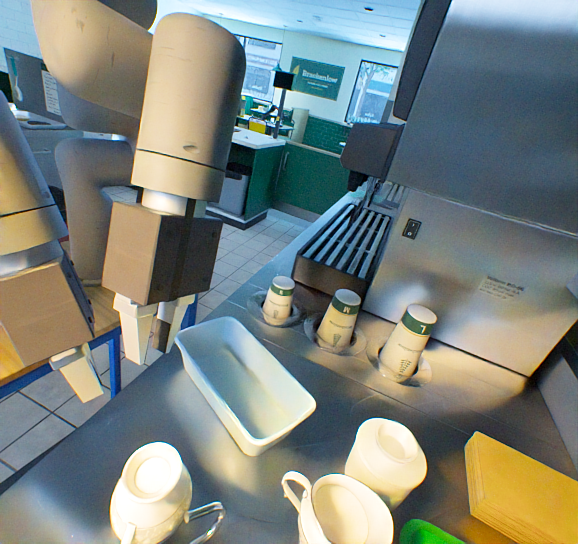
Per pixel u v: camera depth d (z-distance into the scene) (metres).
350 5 5.166
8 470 1.211
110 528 0.400
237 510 0.442
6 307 0.254
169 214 0.259
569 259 0.705
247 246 3.214
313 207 3.736
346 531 0.426
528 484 0.517
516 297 0.770
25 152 0.265
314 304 0.916
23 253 0.266
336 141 9.158
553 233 0.698
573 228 0.682
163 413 0.540
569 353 0.780
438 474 0.549
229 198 3.448
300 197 3.752
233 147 3.711
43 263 0.275
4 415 1.370
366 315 0.922
